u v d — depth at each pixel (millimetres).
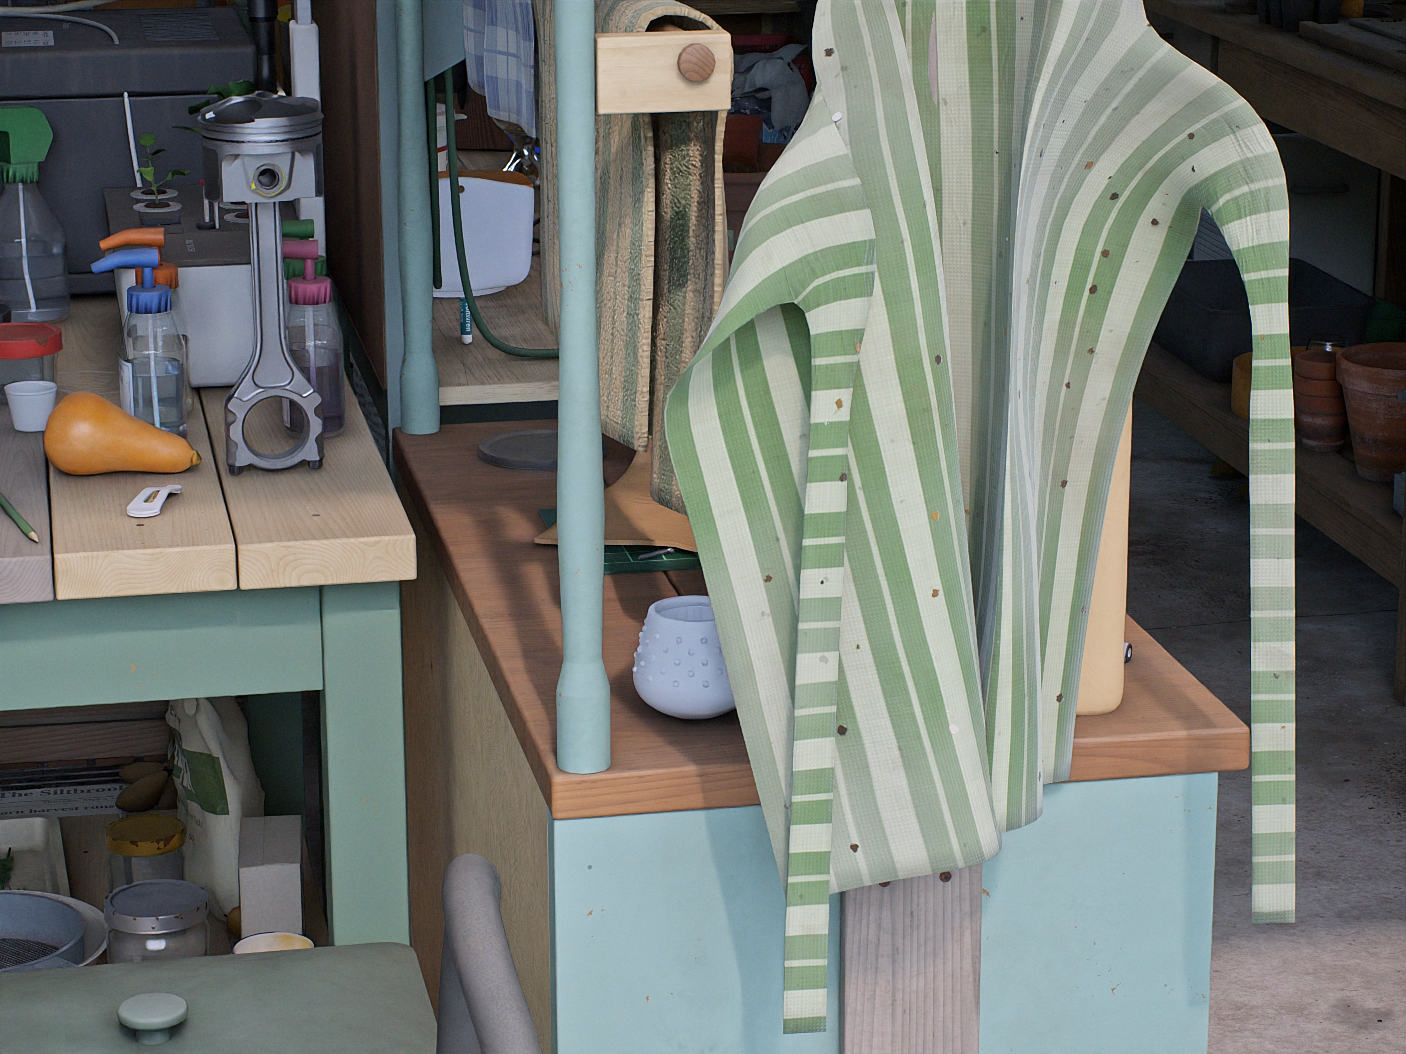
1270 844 2087
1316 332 5766
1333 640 5186
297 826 3319
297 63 3104
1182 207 2044
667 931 2163
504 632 2400
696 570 2546
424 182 2892
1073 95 1990
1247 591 5433
